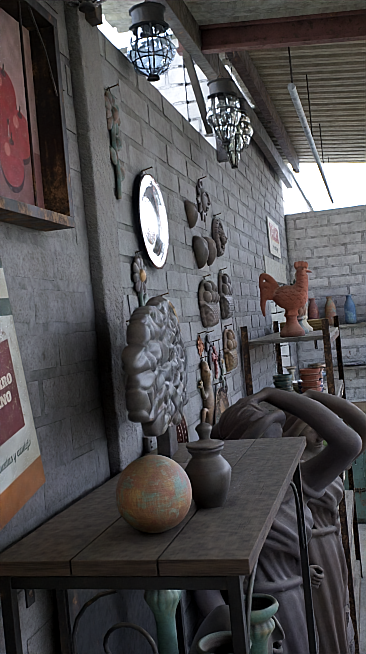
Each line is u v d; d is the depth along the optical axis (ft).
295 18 9.073
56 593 4.398
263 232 16.525
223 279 10.783
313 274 21.295
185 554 3.517
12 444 4.217
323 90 14.241
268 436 7.645
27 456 4.383
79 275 5.548
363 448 10.089
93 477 5.453
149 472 3.823
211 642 4.962
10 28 4.629
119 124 6.703
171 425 5.395
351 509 14.495
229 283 11.045
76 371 5.349
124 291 6.600
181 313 8.521
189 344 8.779
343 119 16.499
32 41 4.897
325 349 11.757
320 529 9.992
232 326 11.611
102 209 5.881
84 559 3.592
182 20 8.448
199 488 4.298
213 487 4.285
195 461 4.345
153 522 3.799
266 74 13.339
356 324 20.317
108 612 4.998
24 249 4.680
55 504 4.806
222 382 9.861
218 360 10.393
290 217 21.407
